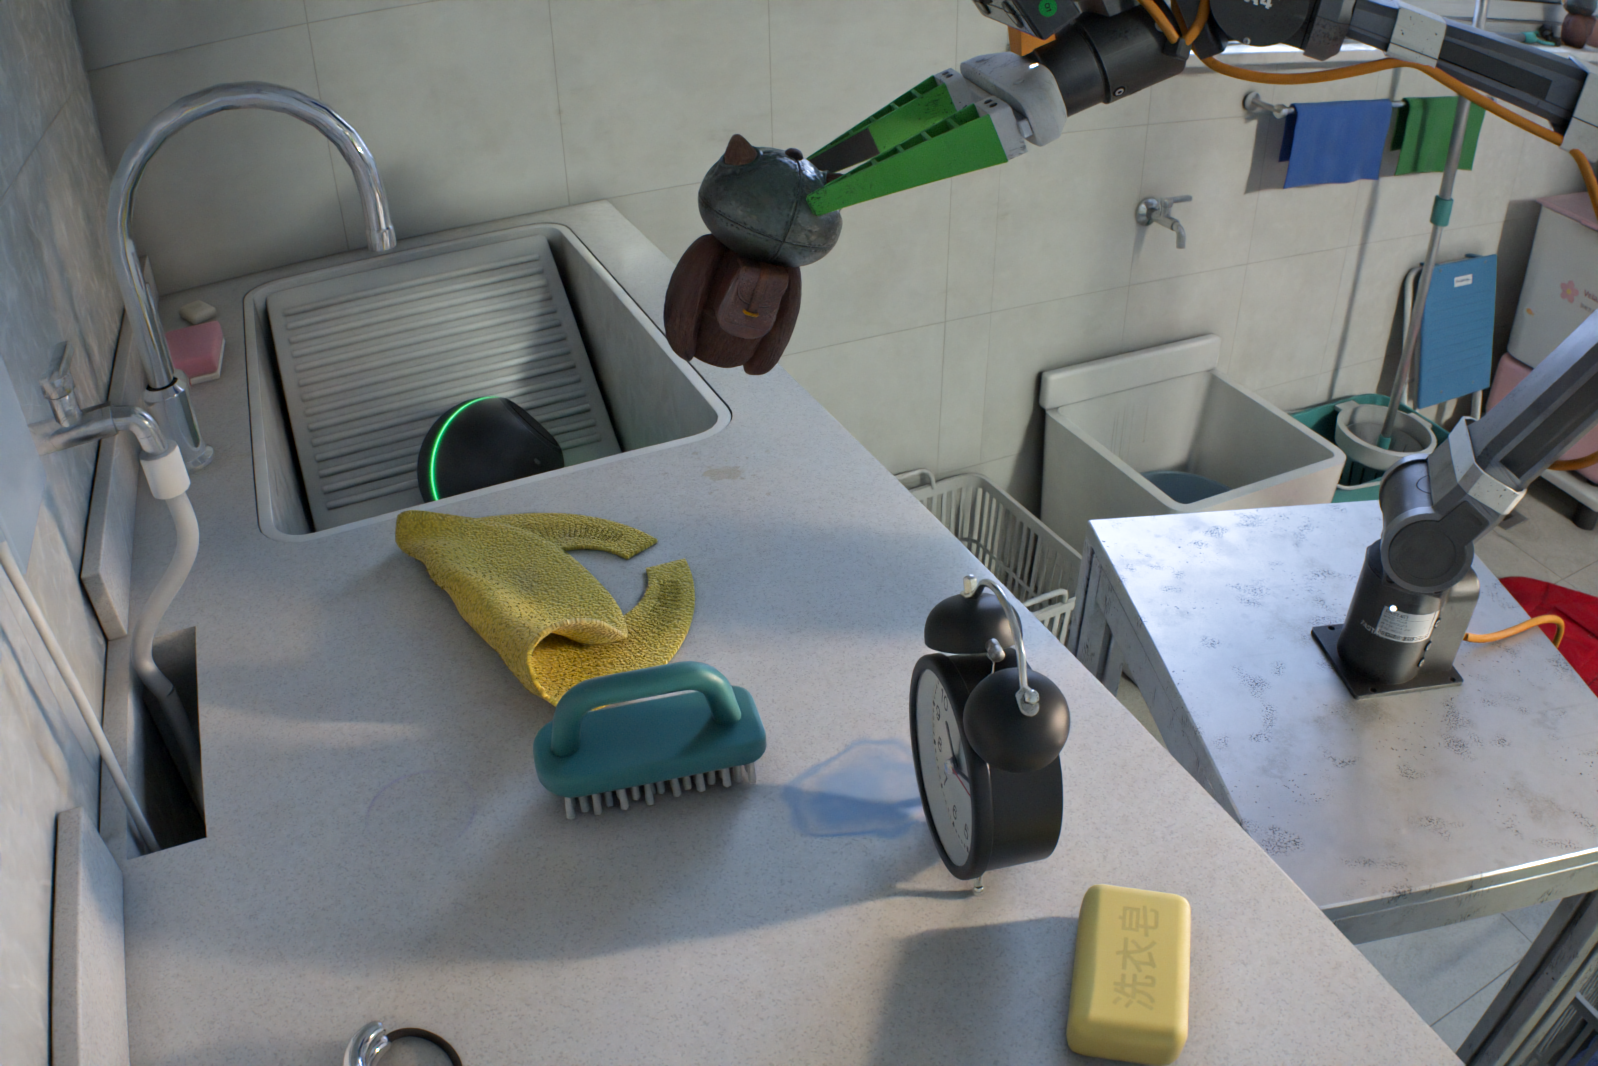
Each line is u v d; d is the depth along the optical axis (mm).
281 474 1090
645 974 559
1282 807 682
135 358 1076
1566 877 648
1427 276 2073
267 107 849
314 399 1300
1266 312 2200
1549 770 690
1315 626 818
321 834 633
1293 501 1883
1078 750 679
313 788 662
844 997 546
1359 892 624
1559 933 737
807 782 665
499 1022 535
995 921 580
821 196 625
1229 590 862
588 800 656
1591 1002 1313
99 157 1155
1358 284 2279
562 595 807
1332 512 947
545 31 1366
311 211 1363
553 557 839
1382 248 2253
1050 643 760
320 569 845
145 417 664
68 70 1038
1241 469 2147
